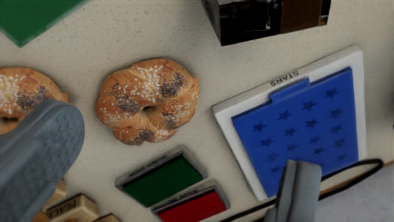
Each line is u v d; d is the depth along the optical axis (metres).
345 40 0.346
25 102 0.285
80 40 0.286
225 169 0.445
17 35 0.271
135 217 0.474
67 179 0.395
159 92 0.307
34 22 0.267
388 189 0.521
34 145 0.121
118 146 0.377
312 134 0.405
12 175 0.113
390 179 0.528
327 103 0.375
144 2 0.276
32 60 0.289
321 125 0.398
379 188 0.527
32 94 0.284
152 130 0.333
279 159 0.424
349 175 0.520
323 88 0.358
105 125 0.353
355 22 0.334
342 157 0.451
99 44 0.292
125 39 0.294
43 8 0.261
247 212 0.520
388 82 0.401
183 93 0.316
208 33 0.307
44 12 0.264
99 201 0.434
